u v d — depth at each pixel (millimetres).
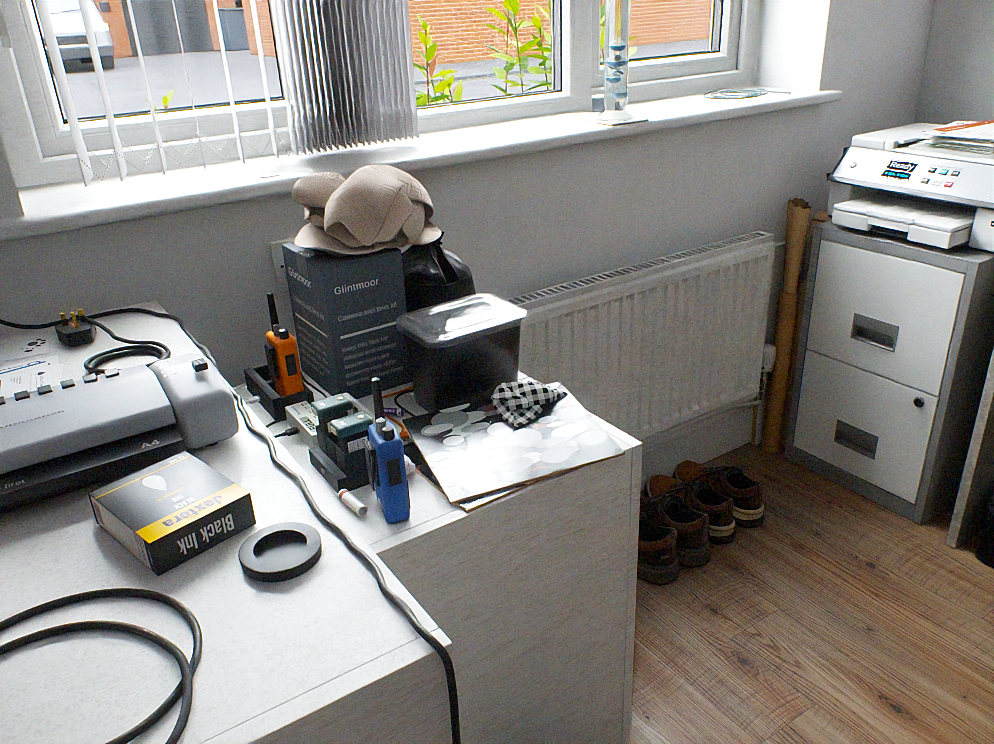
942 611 1680
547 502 1004
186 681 525
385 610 593
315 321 1197
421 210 1171
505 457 1018
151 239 1254
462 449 1030
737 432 2277
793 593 1749
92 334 1097
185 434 797
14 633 589
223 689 532
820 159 2094
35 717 518
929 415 1847
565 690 1162
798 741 1410
